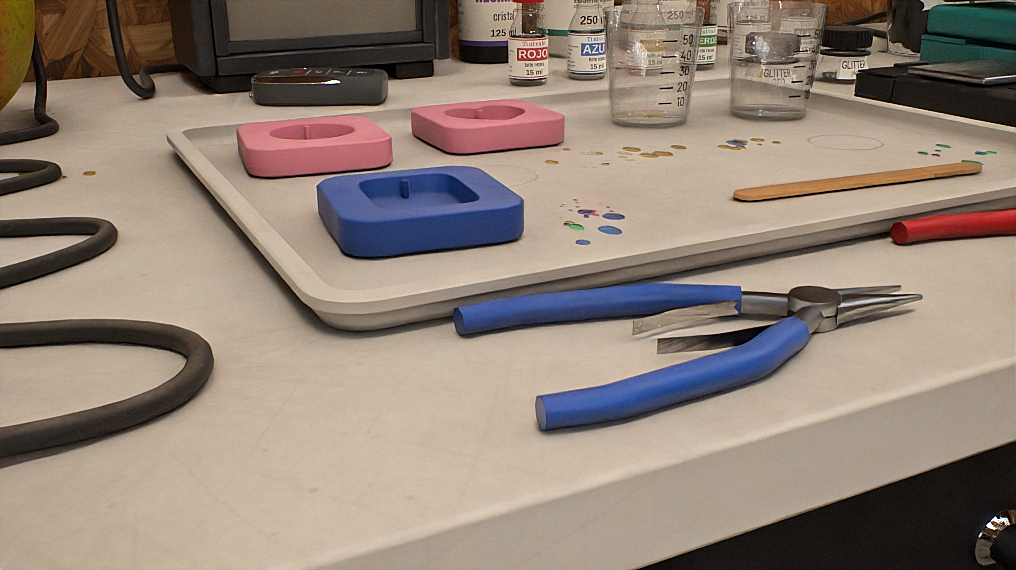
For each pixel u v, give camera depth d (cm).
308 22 62.5
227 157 43.2
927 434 22.7
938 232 31.6
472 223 30.3
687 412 21.0
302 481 18.5
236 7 60.3
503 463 19.1
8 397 21.9
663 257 28.0
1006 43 64.6
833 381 22.3
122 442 20.0
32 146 47.2
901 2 74.0
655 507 19.4
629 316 26.1
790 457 20.8
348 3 63.3
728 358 21.7
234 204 32.5
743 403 21.3
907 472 22.8
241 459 19.3
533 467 18.9
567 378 22.6
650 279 28.8
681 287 25.9
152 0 69.4
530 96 52.7
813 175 39.1
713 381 21.3
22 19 45.9
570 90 54.0
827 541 27.2
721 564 25.4
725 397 21.6
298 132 43.6
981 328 25.1
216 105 57.5
